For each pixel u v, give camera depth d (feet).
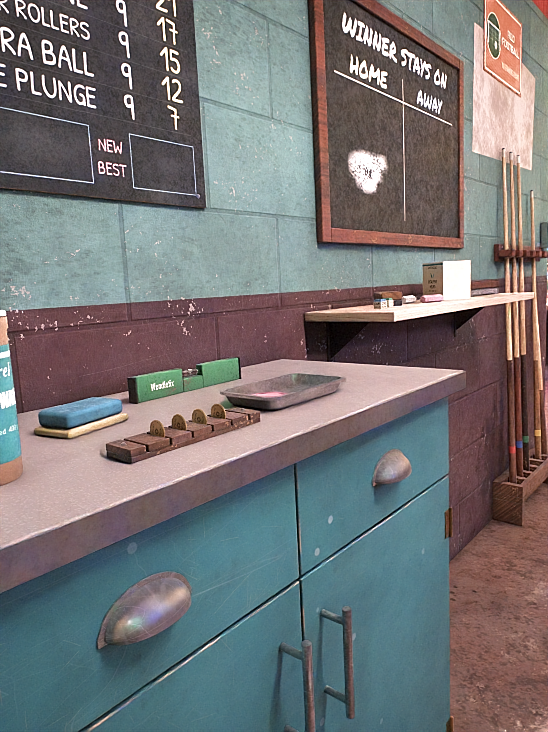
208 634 1.838
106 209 2.933
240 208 3.698
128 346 3.084
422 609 3.124
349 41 4.493
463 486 7.006
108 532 1.421
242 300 3.760
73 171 2.752
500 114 7.292
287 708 2.197
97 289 2.918
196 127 3.338
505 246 7.442
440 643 3.349
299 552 2.213
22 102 2.544
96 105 2.828
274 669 2.120
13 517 1.375
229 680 1.929
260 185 3.835
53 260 2.726
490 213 7.212
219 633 1.903
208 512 1.808
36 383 2.693
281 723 2.172
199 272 3.453
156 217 3.182
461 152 6.242
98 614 1.512
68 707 1.457
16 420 1.674
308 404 2.497
